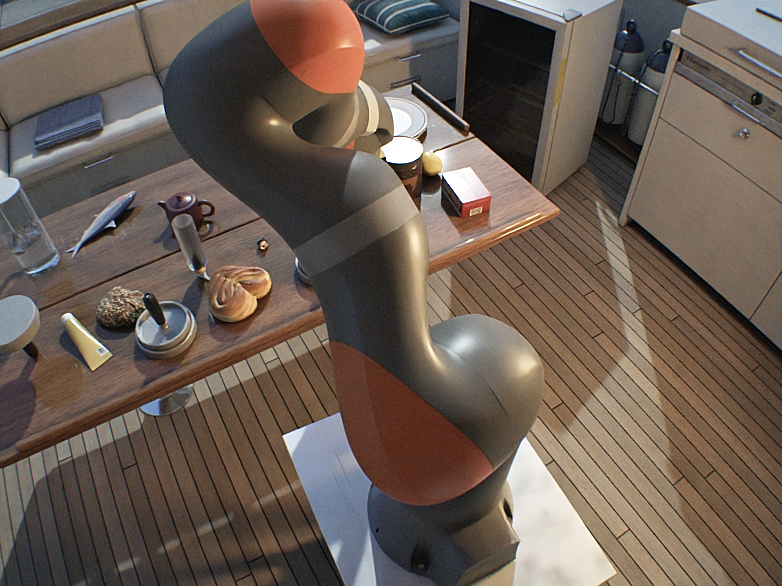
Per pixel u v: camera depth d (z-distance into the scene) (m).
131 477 1.681
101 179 2.276
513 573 0.817
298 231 0.547
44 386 1.084
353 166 0.544
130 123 2.219
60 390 1.078
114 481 1.671
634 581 1.411
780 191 1.590
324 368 1.943
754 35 1.477
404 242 0.546
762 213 1.685
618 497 1.583
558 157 2.360
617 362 1.904
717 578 1.387
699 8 1.601
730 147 1.703
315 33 0.508
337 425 1.006
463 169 1.417
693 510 1.531
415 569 0.819
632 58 2.409
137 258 1.318
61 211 1.457
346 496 0.916
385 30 2.572
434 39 2.655
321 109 0.640
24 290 1.263
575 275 2.181
